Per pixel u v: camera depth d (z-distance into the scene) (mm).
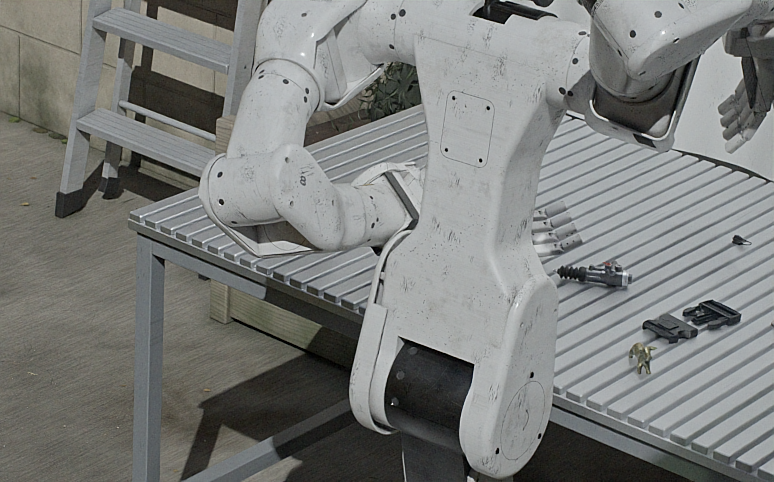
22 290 4877
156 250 3447
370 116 4692
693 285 3322
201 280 4978
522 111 2732
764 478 2823
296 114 2753
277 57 2787
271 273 3298
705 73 3763
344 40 2841
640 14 2343
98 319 4769
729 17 2366
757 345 3149
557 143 3825
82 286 4913
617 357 3093
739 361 3099
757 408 2974
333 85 2844
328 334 4603
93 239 5146
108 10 5151
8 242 5103
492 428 2811
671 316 3189
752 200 3641
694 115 3798
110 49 5517
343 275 3281
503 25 2745
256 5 4864
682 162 3778
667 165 3761
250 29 4870
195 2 5284
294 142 2744
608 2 2360
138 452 3600
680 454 2897
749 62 2771
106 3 5139
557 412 3023
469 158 2787
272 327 4705
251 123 2747
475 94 2767
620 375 3045
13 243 5100
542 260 3375
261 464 3836
